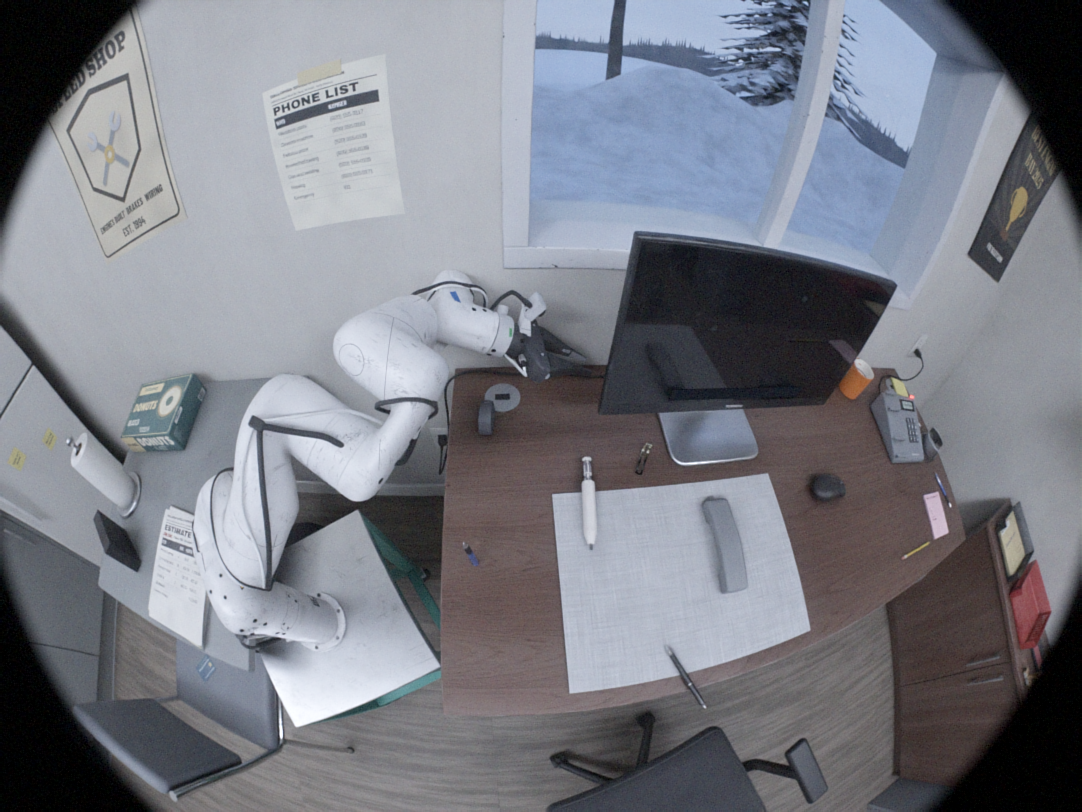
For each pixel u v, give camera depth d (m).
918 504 0.639
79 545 0.564
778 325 0.517
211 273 0.558
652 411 0.657
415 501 1.404
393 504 1.388
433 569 1.246
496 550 0.605
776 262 0.431
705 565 0.590
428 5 0.282
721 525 0.600
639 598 0.557
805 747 0.375
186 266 0.523
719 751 0.540
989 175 0.292
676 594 0.560
